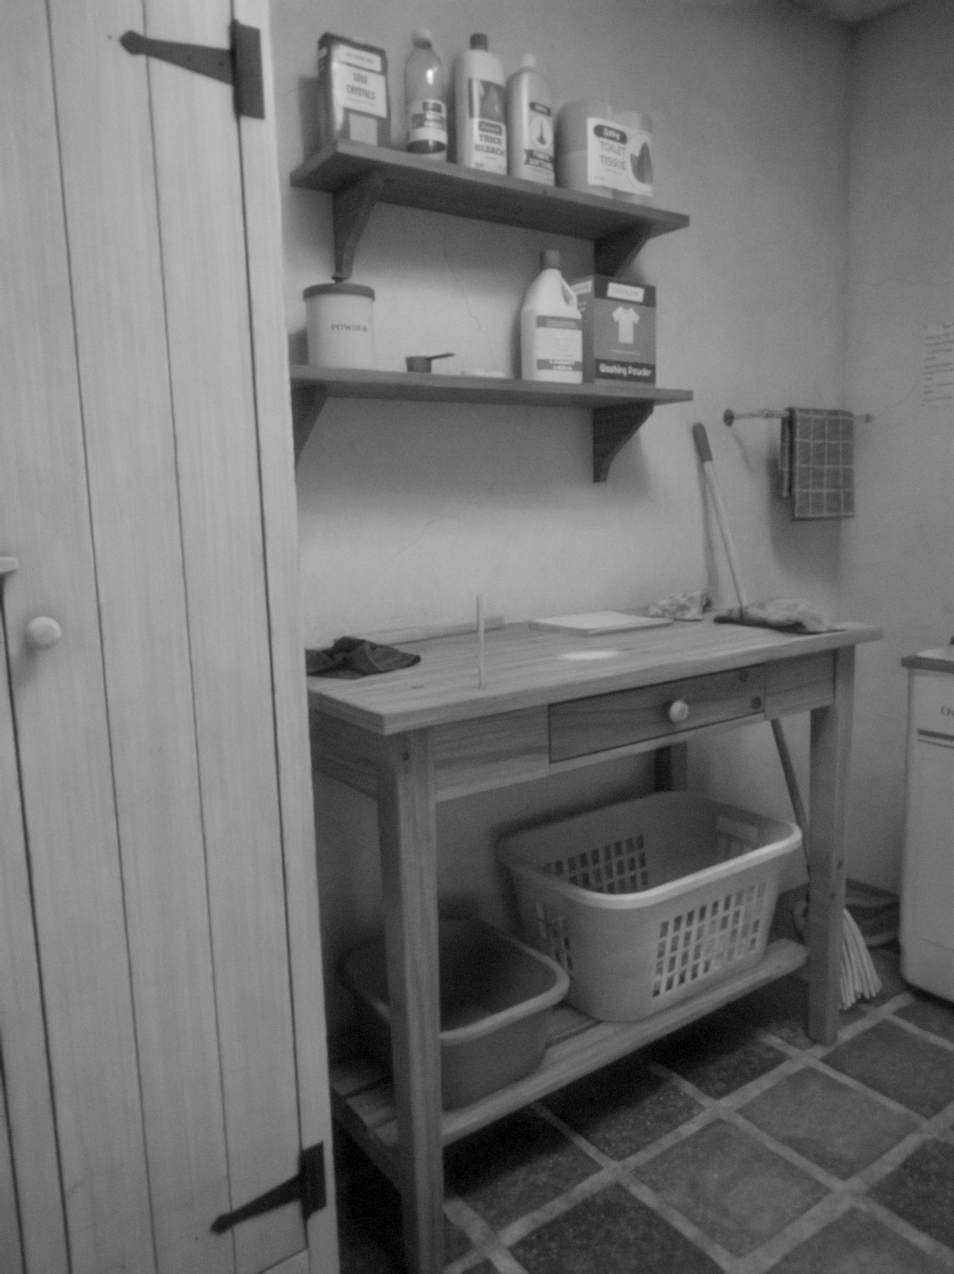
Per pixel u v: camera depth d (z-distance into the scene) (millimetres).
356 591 1729
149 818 1101
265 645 1165
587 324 1850
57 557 1015
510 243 1852
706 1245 1391
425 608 1821
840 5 2277
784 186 2312
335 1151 1614
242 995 1193
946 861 1935
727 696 1586
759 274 2290
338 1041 1648
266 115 1100
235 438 1116
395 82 1673
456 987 1769
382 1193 1512
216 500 1111
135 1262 1145
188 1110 1166
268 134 1103
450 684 1316
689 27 2075
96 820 1066
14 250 962
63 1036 1069
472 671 1411
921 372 2353
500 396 1726
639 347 1926
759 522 2383
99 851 1072
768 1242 1393
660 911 1635
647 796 2102
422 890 1251
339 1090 1510
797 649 1620
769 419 2366
